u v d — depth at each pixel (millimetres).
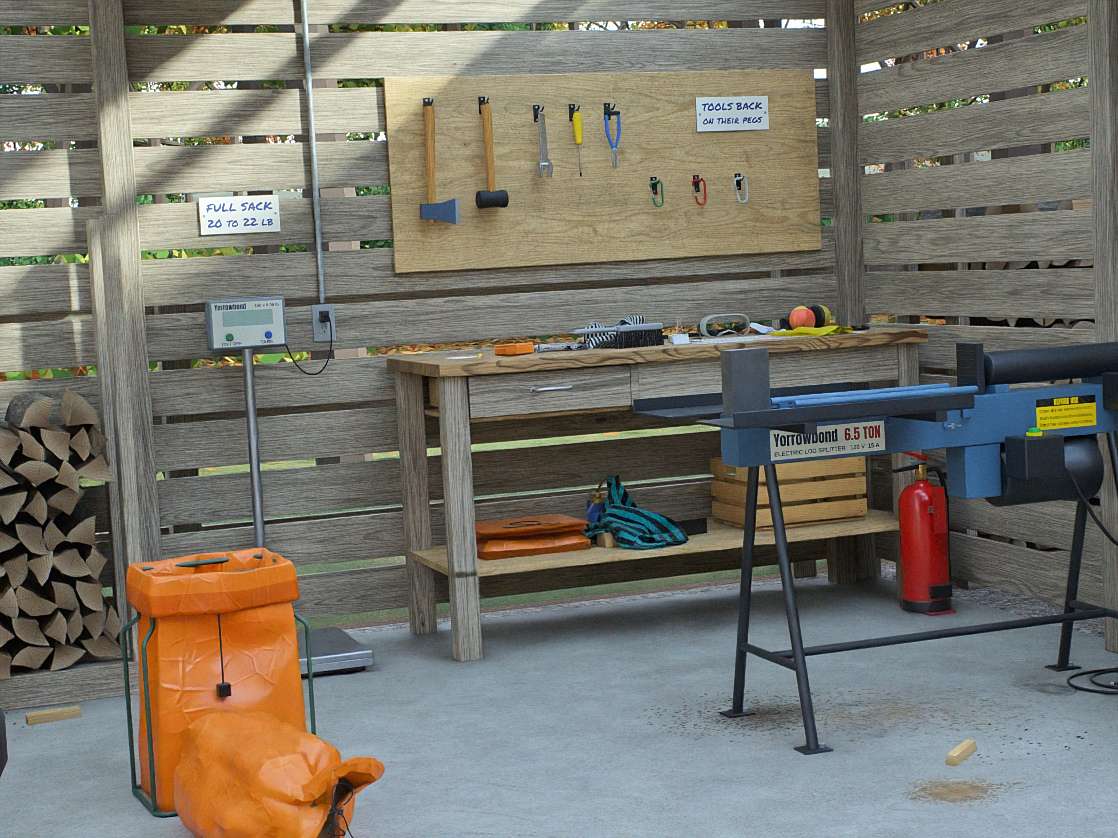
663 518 5902
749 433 4470
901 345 6005
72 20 5646
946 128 5960
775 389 4855
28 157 5625
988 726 4541
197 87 40761
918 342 6212
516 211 6127
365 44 5947
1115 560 5213
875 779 4146
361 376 6003
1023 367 4722
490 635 5935
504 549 5737
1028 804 3913
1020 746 4352
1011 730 4494
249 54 5827
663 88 6274
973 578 6013
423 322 6062
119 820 4143
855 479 6102
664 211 6301
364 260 5985
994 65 5690
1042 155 5499
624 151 6241
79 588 5291
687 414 4571
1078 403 4772
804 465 6037
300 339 5931
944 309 6050
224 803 3672
